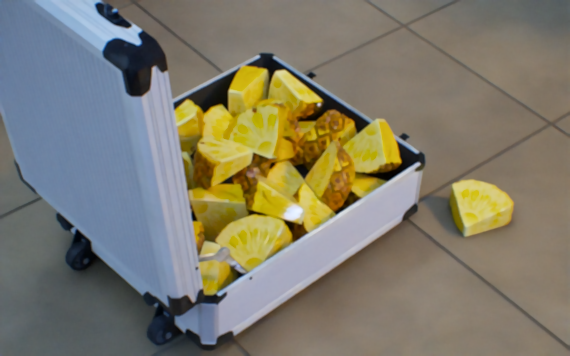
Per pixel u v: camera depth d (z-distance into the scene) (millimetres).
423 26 2003
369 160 1559
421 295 1544
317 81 1876
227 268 1435
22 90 1292
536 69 1926
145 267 1311
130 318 1493
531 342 1493
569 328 1513
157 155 1137
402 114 1823
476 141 1783
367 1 2055
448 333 1498
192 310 1389
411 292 1547
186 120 1580
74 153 1278
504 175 1728
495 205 1628
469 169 1734
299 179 1572
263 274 1406
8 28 1219
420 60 1930
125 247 1324
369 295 1540
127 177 1199
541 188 1710
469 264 1590
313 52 1934
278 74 1662
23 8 1157
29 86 1269
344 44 1954
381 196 1516
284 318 1504
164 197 1181
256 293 1419
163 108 1105
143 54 1054
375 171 1553
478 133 1797
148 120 1099
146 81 1065
